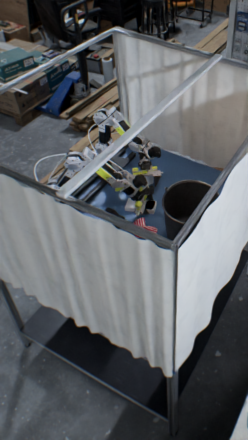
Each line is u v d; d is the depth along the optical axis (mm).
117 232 1209
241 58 3384
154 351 1558
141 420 2215
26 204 1368
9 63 4090
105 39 6087
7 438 2120
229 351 2563
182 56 2286
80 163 2015
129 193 2182
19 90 4028
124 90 2642
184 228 1219
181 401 2309
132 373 2202
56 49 5709
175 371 1627
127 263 1288
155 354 1574
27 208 1383
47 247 1483
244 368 2485
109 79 5041
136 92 2598
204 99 2396
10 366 2382
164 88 2465
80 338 2333
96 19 5736
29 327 2357
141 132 2769
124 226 1213
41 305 2473
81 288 1538
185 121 2541
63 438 2125
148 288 1311
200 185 2144
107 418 2209
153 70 2445
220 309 2544
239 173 1530
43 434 2134
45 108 4400
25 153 3919
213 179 2545
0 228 1564
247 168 1605
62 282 1593
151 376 2198
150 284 1300
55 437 2127
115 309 1514
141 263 1237
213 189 1360
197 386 2382
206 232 1365
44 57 4485
